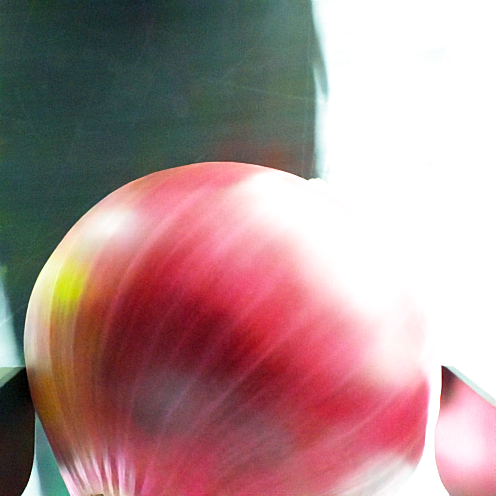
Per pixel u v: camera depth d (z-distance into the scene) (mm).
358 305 76
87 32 142
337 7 142
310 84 142
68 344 78
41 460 146
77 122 143
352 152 143
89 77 143
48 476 147
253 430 71
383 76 142
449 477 99
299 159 143
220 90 143
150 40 142
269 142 143
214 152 143
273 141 143
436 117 142
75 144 143
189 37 142
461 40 142
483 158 143
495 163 143
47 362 82
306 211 82
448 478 99
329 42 142
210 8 142
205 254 74
